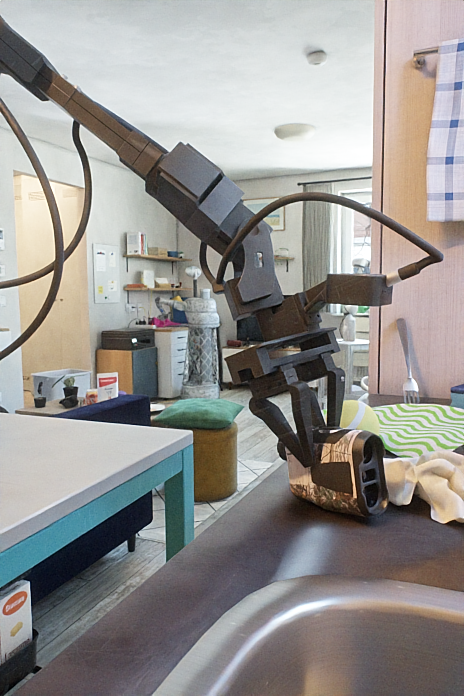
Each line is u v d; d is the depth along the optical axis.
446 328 1.023
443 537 0.451
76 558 1.996
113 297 5.820
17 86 3.556
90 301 5.503
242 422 4.850
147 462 0.589
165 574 0.395
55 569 1.897
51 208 0.450
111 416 2.161
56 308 5.942
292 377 0.481
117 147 0.508
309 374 0.547
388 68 1.021
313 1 2.543
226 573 0.396
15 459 0.575
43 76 0.502
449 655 0.345
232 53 3.090
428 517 0.491
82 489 0.488
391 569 0.400
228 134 4.676
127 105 3.933
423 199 1.018
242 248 0.512
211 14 2.654
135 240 5.929
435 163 0.953
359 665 0.361
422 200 1.019
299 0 2.533
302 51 3.071
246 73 3.374
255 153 5.324
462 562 0.409
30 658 1.470
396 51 1.013
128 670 0.295
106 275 5.700
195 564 0.409
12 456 0.586
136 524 2.341
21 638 1.453
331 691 0.362
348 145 5.059
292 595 0.363
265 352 0.464
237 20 2.715
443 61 0.933
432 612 0.349
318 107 4.008
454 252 1.005
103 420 2.115
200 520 2.759
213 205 0.494
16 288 4.630
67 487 0.491
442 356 1.030
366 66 3.283
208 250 6.827
